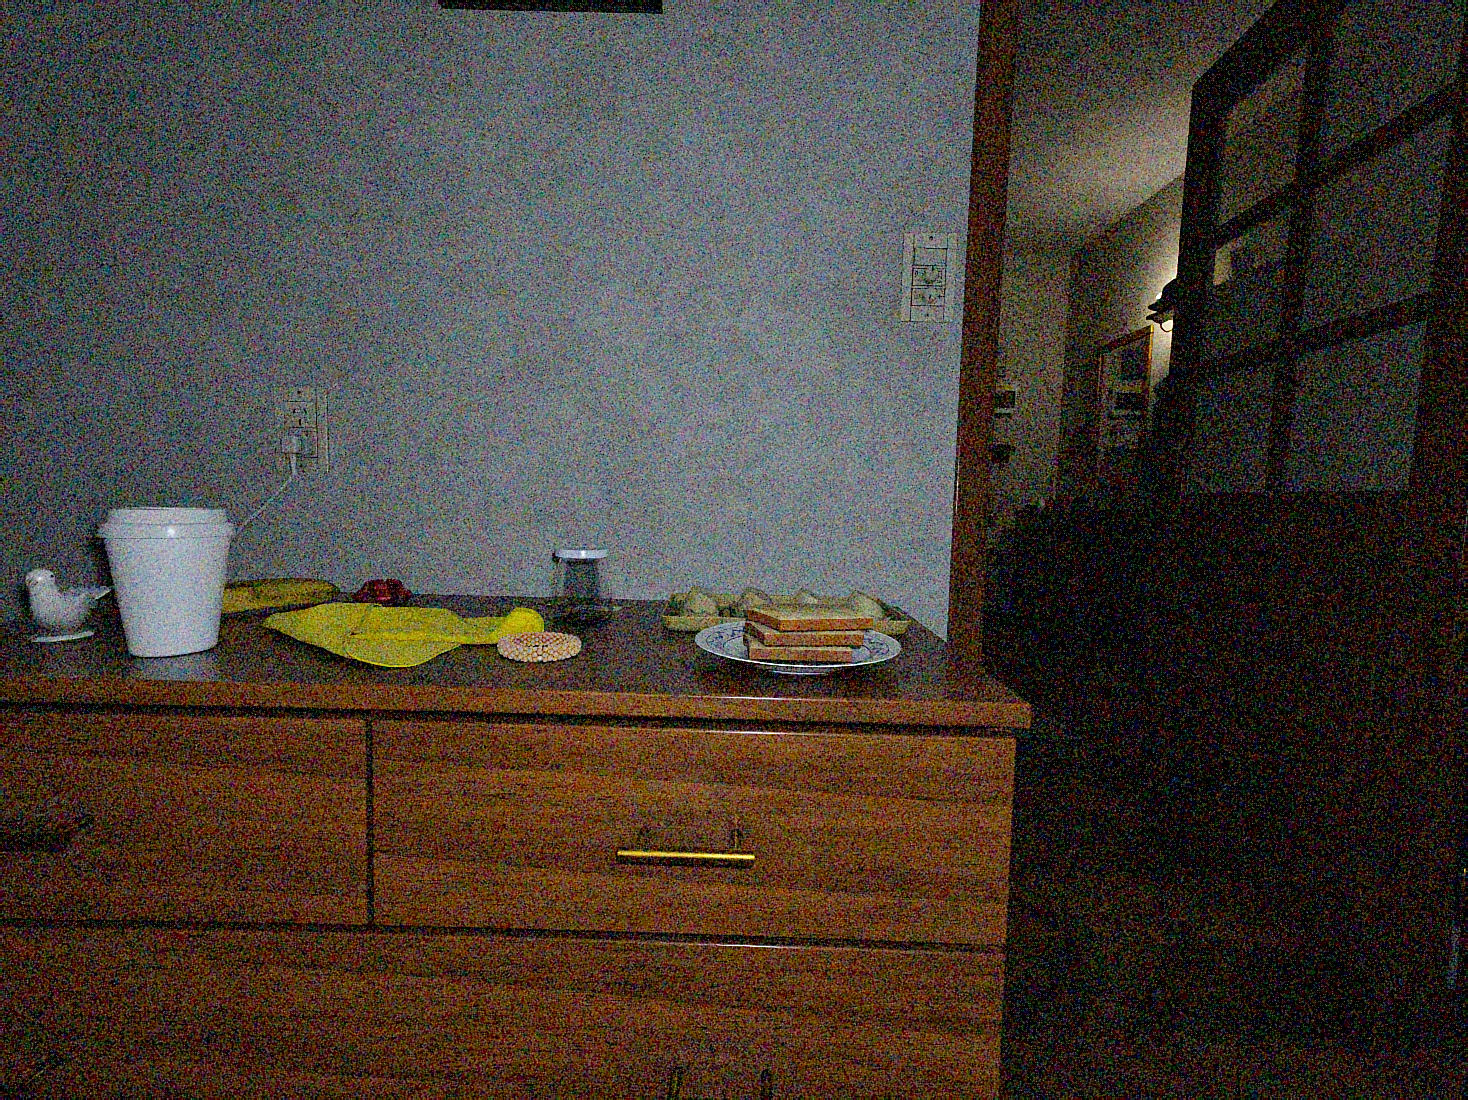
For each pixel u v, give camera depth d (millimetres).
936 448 925
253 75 902
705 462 932
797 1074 504
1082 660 3634
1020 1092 972
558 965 501
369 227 915
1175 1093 980
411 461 938
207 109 907
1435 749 1088
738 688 509
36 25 902
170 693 499
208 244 920
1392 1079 1021
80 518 952
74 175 916
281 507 946
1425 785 1103
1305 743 1351
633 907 496
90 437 943
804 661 557
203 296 926
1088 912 1398
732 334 918
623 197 906
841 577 941
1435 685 1090
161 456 943
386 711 507
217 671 525
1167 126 3001
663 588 946
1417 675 1120
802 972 498
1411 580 1134
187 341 931
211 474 944
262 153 910
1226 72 1661
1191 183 1782
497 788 491
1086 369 4307
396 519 945
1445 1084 1017
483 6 885
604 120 899
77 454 945
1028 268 4574
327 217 915
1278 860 1411
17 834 466
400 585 848
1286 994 1186
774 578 943
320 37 897
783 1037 502
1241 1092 987
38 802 497
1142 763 1928
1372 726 1212
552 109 899
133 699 499
